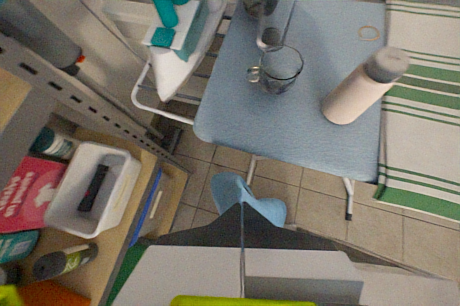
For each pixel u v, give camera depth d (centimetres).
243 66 32.6
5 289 6.4
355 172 25.8
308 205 106.4
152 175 65.3
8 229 48.6
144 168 65.1
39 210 55.3
